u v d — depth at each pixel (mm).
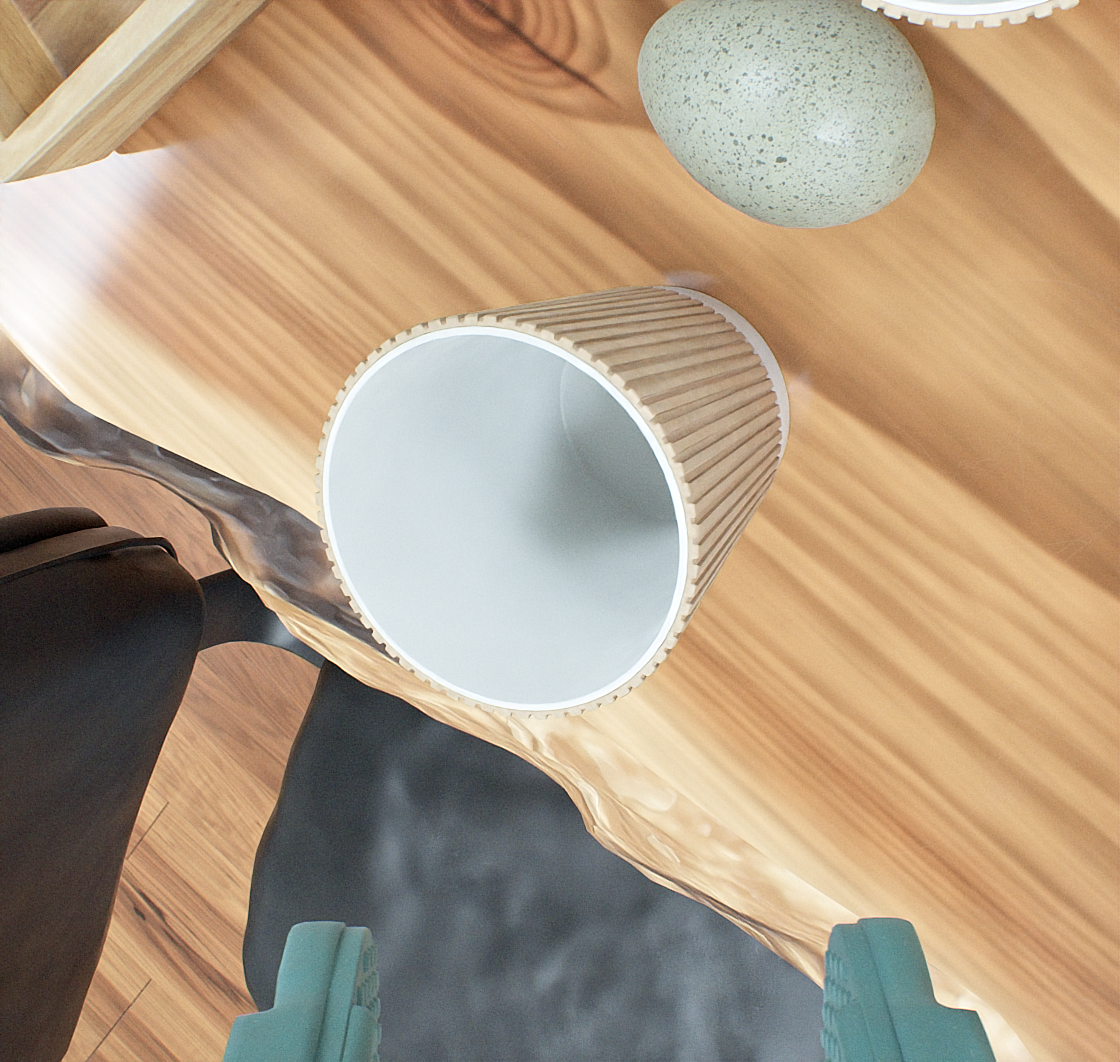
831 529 537
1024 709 529
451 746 1019
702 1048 1010
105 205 612
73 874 921
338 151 567
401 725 1030
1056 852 539
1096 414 493
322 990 234
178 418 628
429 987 1083
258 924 1128
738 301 526
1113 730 519
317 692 1068
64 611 781
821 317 517
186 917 1809
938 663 536
